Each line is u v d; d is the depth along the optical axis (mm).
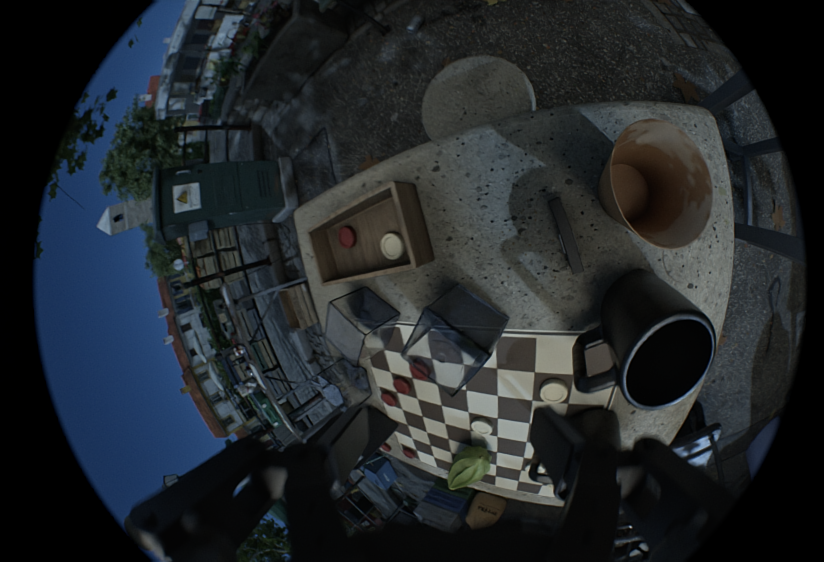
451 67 417
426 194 255
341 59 1035
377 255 319
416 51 797
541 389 232
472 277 255
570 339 209
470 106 438
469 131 207
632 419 174
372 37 869
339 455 63
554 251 198
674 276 128
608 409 193
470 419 322
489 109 418
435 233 265
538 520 1282
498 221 221
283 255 1926
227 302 1240
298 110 1401
